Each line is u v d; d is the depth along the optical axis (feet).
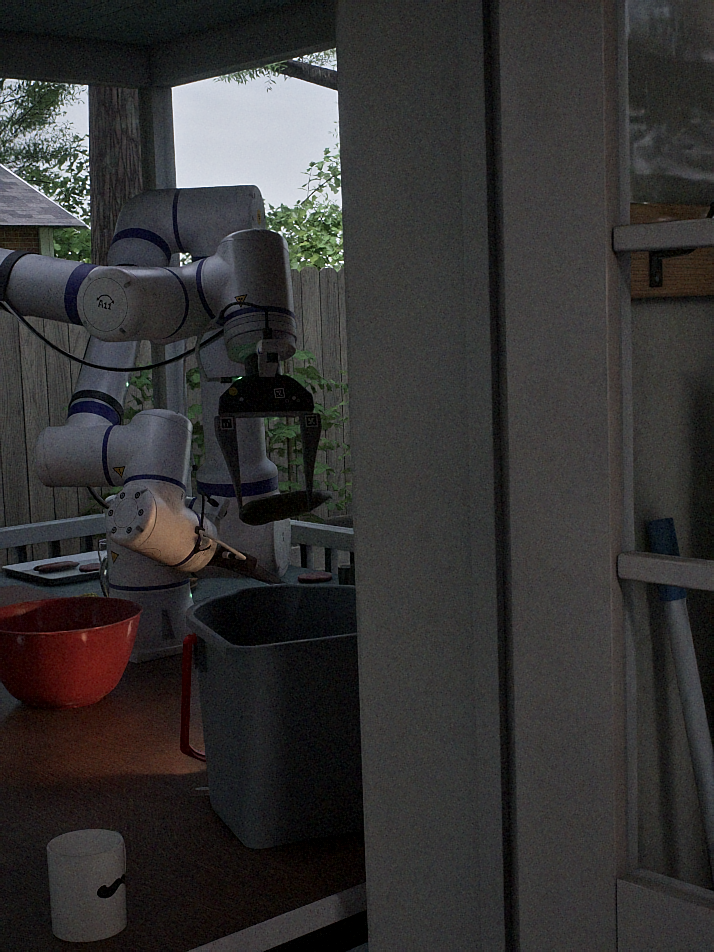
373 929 5.123
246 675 5.667
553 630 4.148
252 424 8.944
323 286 29.163
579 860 4.168
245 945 5.098
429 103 4.485
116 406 7.884
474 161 4.317
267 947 5.165
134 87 16.739
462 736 4.671
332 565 15.354
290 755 5.791
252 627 6.764
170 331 6.489
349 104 4.766
